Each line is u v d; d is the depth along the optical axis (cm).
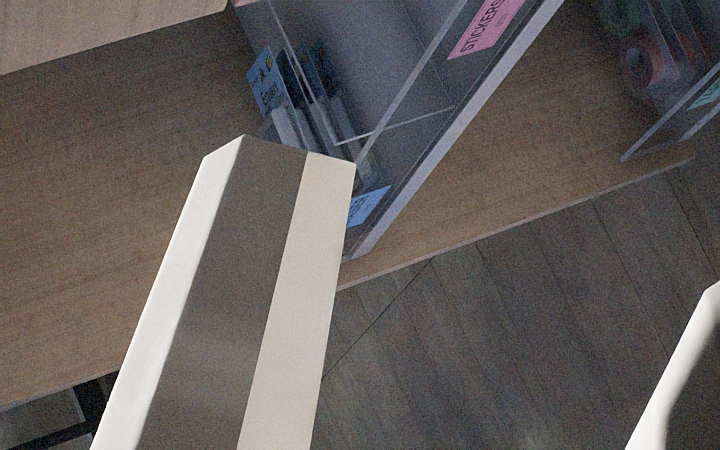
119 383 6.4
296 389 6.4
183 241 7.5
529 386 202.1
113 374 474.3
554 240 182.6
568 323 186.1
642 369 172.6
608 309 175.6
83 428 472.3
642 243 164.0
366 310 250.1
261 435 6.0
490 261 201.0
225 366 6.4
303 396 6.3
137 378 6.3
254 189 8.0
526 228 188.4
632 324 171.5
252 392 6.3
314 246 7.6
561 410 195.5
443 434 236.5
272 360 6.5
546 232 183.8
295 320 6.9
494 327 206.4
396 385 248.6
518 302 197.2
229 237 7.4
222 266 7.2
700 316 8.7
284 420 6.2
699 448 8.1
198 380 6.2
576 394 190.1
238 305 6.9
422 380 237.3
